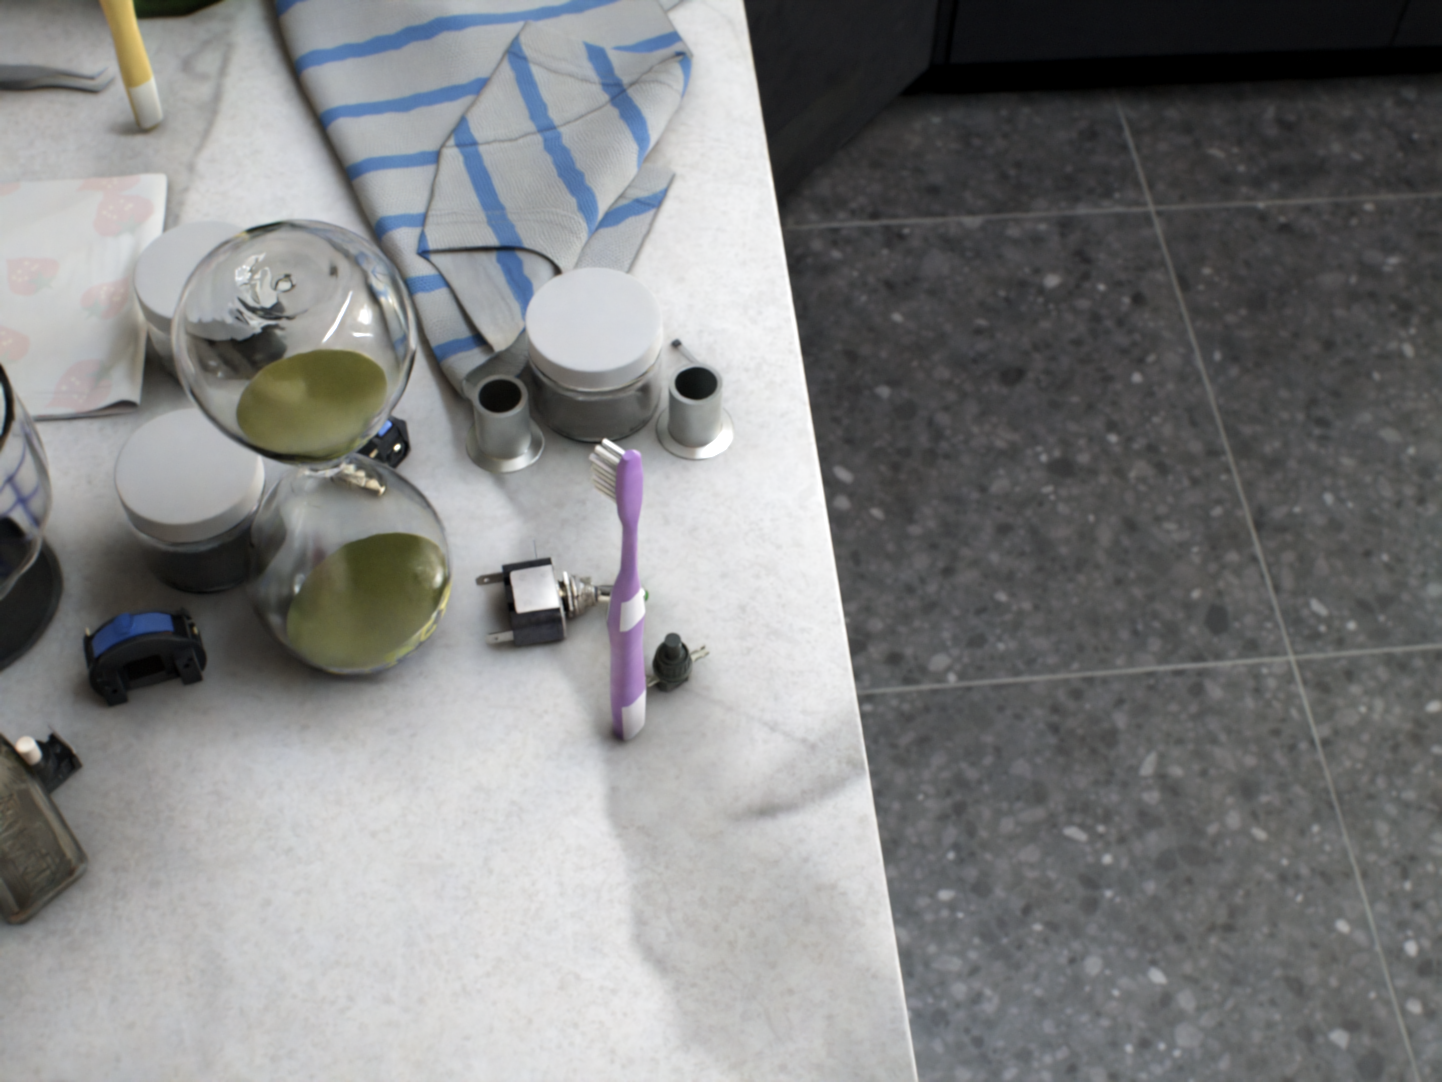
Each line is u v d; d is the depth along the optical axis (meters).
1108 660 1.882
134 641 0.719
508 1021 0.674
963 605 1.914
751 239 0.886
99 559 0.778
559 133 0.911
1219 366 2.097
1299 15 2.196
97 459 0.806
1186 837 1.777
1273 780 1.812
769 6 1.823
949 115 2.307
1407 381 2.093
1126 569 1.943
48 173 0.899
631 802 0.723
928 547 1.952
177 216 0.886
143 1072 0.660
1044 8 2.152
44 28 0.956
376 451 0.785
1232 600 1.926
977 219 2.211
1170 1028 1.672
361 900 0.698
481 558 0.783
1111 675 1.873
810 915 0.700
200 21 0.961
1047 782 1.805
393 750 0.733
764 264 0.878
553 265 0.855
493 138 0.908
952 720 1.840
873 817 0.723
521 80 0.933
